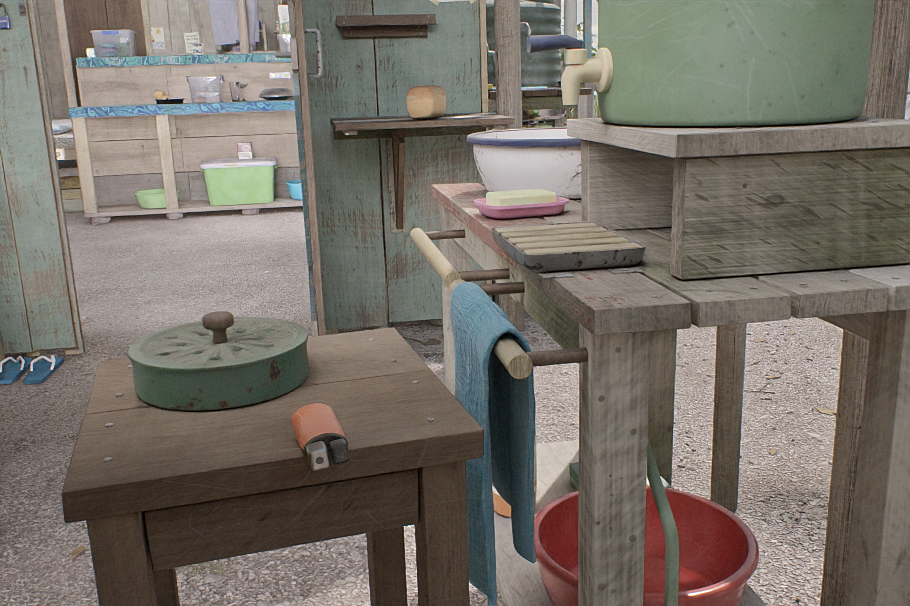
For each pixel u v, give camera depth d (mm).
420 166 3336
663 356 1983
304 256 5014
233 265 4824
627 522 833
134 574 672
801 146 816
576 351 806
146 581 676
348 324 3438
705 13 822
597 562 838
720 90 834
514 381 883
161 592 956
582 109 4230
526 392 859
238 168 6584
